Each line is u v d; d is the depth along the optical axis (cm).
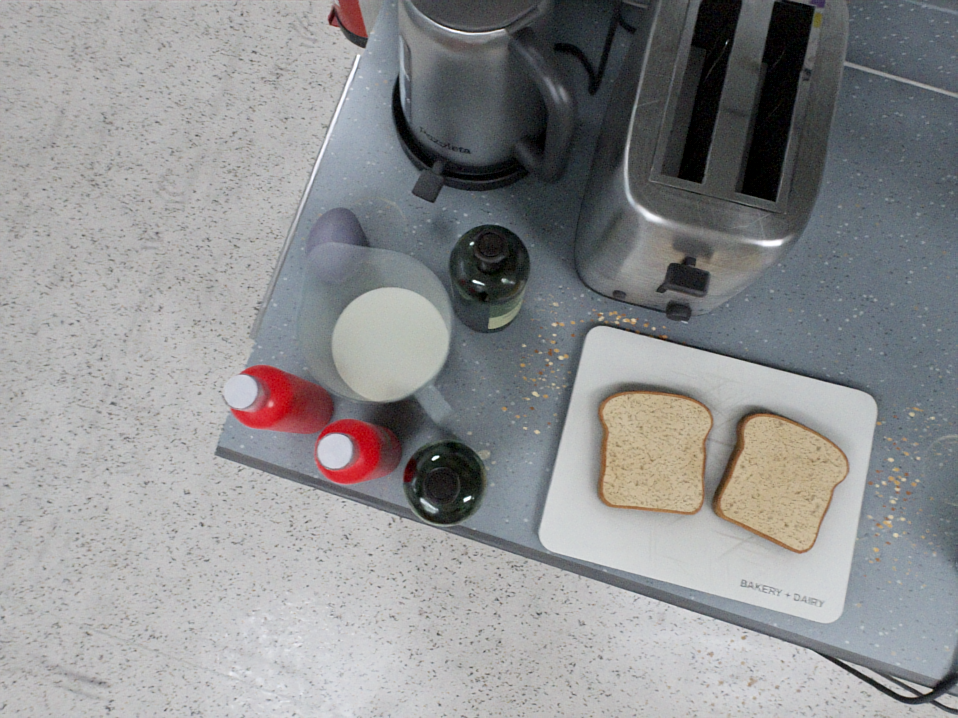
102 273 160.0
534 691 144.9
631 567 60.0
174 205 162.4
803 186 46.6
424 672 145.7
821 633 60.1
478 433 63.1
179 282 159.5
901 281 65.0
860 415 62.0
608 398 60.9
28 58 168.7
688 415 60.6
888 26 62.2
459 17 45.5
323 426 62.6
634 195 46.7
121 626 147.6
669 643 146.2
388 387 59.7
